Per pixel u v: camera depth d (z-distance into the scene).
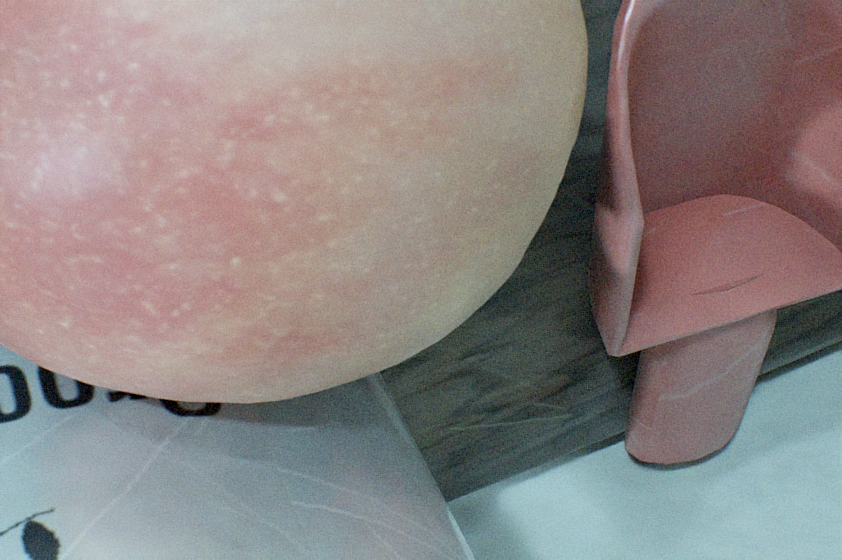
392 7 0.144
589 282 0.259
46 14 0.142
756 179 0.266
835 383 0.344
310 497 0.190
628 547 0.327
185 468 0.186
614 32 0.210
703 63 0.234
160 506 0.180
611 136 0.213
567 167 0.260
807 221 0.268
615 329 0.246
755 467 0.333
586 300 0.288
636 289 0.261
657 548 0.325
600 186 0.232
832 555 0.312
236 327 0.155
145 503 0.180
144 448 0.187
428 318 0.166
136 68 0.140
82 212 0.146
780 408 0.343
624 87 0.211
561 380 0.304
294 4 0.141
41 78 0.142
